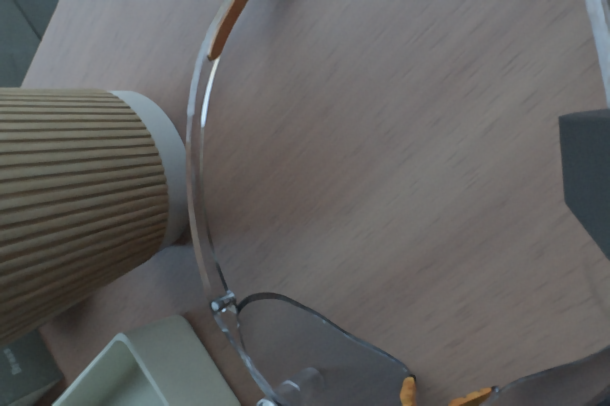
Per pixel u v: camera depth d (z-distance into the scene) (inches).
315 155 10.35
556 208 8.33
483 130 8.65
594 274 8.25
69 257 10.03
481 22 8.33
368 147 9.74
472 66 8.53
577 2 7.62
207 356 12.87
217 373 12.80
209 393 12.45
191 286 12.86
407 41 8.98
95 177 10.34
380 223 9.94
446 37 8.64
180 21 11.36
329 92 9.91
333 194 10.32
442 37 8.67
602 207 2.72
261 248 11.51
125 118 11.29
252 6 10.37
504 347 9.22
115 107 11.40
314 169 10.42
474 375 9.61
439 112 8.95
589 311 8.40
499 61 8.31
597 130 2.59
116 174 10.66
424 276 9.71
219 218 11.95
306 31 9.90
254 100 10.81
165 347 12.43
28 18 87.73
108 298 14.62
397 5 8.94
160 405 14.15
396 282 10.02
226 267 12.15
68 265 10.12
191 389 12.27
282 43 10.21
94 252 10.51
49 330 16.47
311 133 10.29
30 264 9.51
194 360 12.65
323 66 9.87
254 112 10.87
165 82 11.93
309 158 10.43
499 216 8.80
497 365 9.35
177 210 11.95
